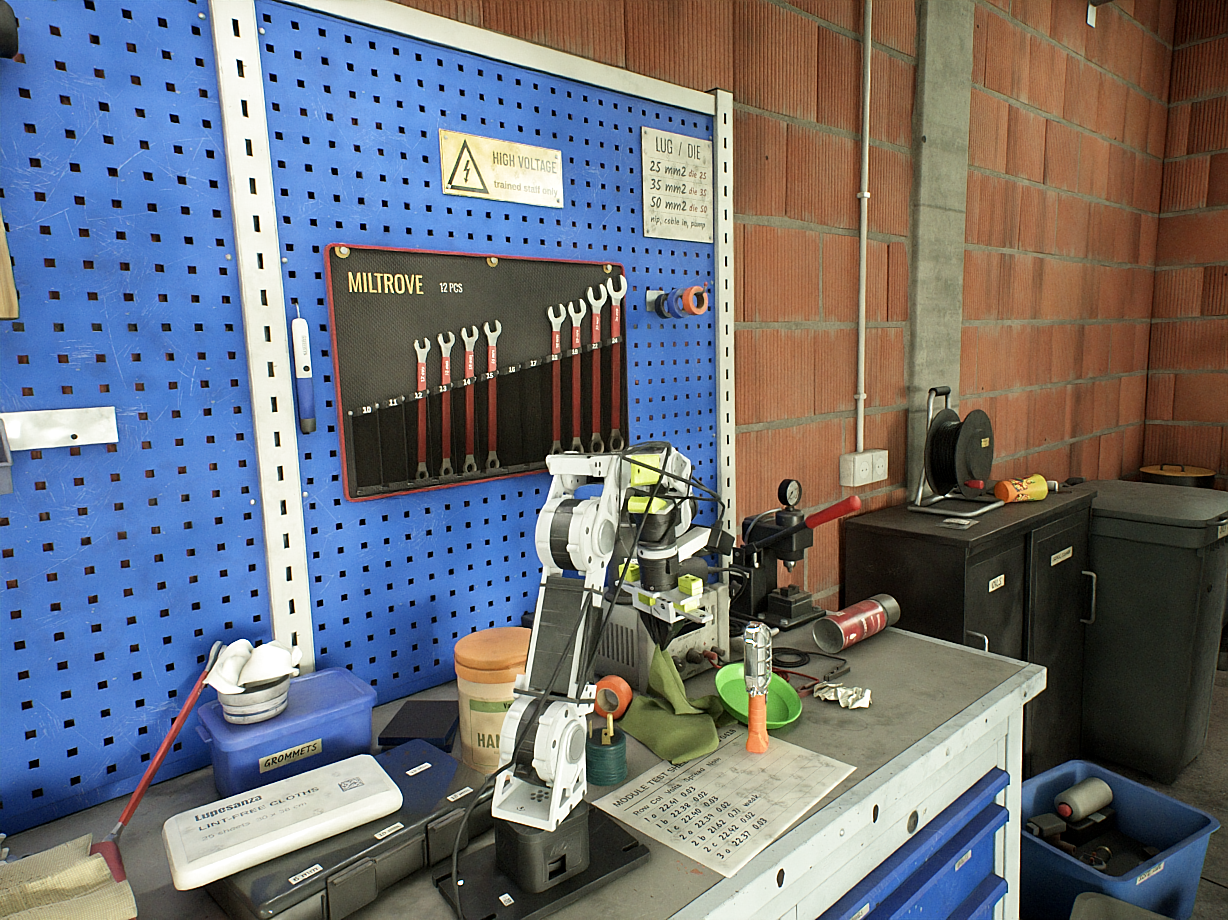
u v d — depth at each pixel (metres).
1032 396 3.141
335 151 1.197
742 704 1.232
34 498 0.989
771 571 1.712
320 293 1.197
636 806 1.010
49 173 0.975
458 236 1.344
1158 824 2.145
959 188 2.560
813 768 1.088
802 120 2.024
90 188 1.002
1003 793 1.375
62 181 0.983
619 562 1.349
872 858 1.087
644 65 1.653
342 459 1.232
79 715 1.039
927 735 1.172
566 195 1.489
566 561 0.913
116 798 1.080
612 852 0.905
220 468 1.124
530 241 1.443
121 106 1.017
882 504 2.445
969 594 2.104
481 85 1.352
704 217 1.739
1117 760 2.734
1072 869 1.903
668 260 1.681
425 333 1.313
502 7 1.422
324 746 1.055
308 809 0.883
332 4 1.172
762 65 1.902
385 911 0.841
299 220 1.169
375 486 1.264
